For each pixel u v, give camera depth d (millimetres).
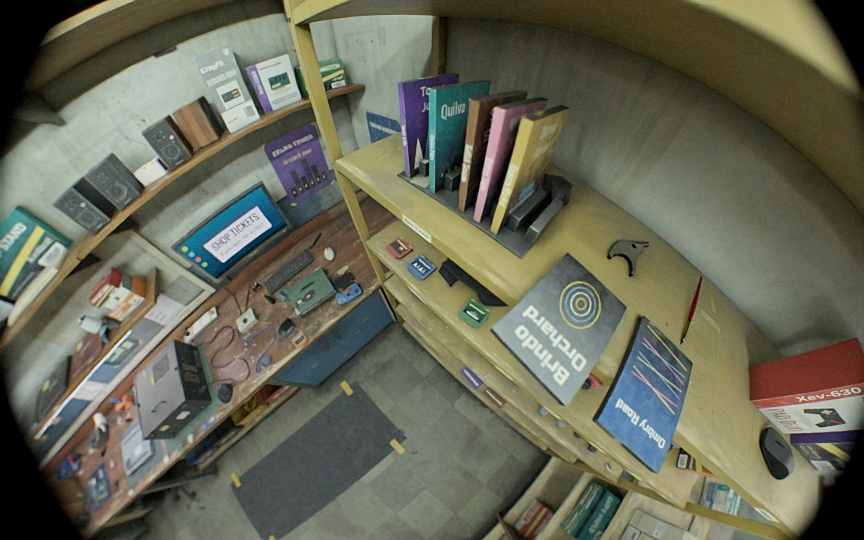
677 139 253
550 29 285
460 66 483
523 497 949
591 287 285
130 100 265
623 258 336
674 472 304
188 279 795
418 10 258
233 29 393
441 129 299
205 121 453
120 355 515
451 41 439
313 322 1022
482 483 1097
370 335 1563
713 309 270
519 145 218
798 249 132
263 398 1119
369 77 744
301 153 990
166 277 678
